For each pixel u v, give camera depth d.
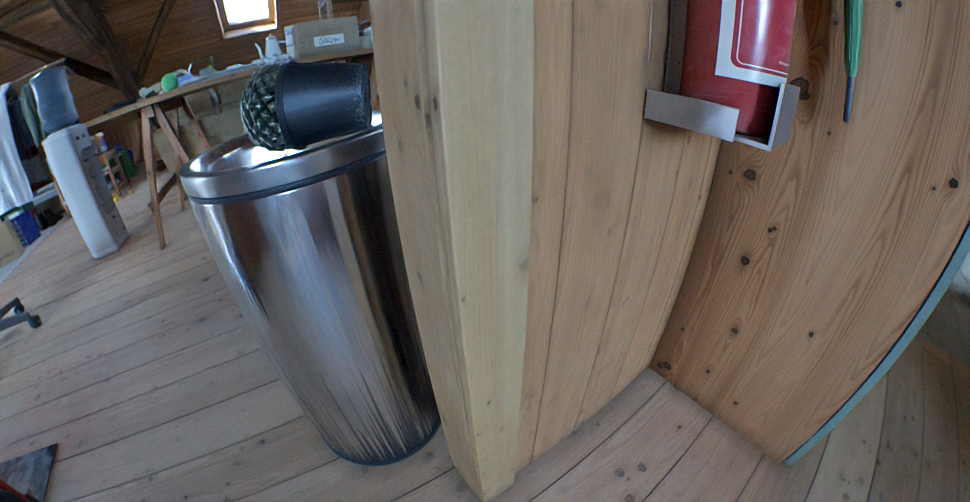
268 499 0.492
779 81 0.218
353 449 0.546
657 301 0.580
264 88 0.276
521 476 0.566
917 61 0.185
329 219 0.333
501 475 0.489
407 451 0.595
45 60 1.540
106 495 0.386
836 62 0.278
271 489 0.512
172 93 1.089
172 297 1.028
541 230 0.299
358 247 0.372
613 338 0.519
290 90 0.284
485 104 0.194
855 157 0.298
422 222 0.252
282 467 0.557
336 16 4.057
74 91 2.341
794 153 0.375
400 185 0.269
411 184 0.246
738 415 0.566
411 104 0.202
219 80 1.201
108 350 0.758
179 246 1.382
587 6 0.220
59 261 1.294
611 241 0.379
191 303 1.003
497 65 0.187
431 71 0.175
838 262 0.354
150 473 0.470
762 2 0.186
